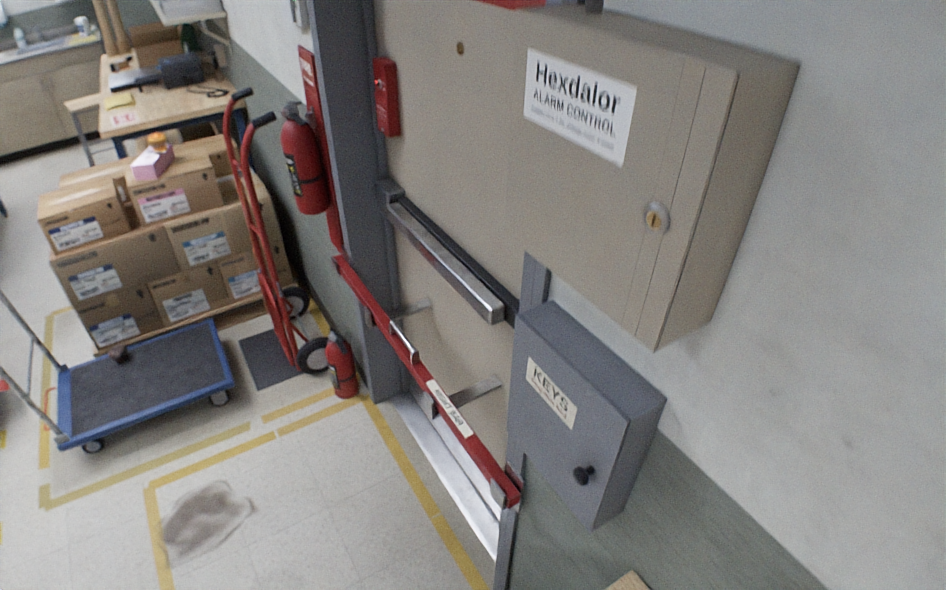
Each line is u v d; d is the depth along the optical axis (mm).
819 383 457
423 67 1228
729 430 573
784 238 446
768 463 537
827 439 465
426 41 1175
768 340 493
